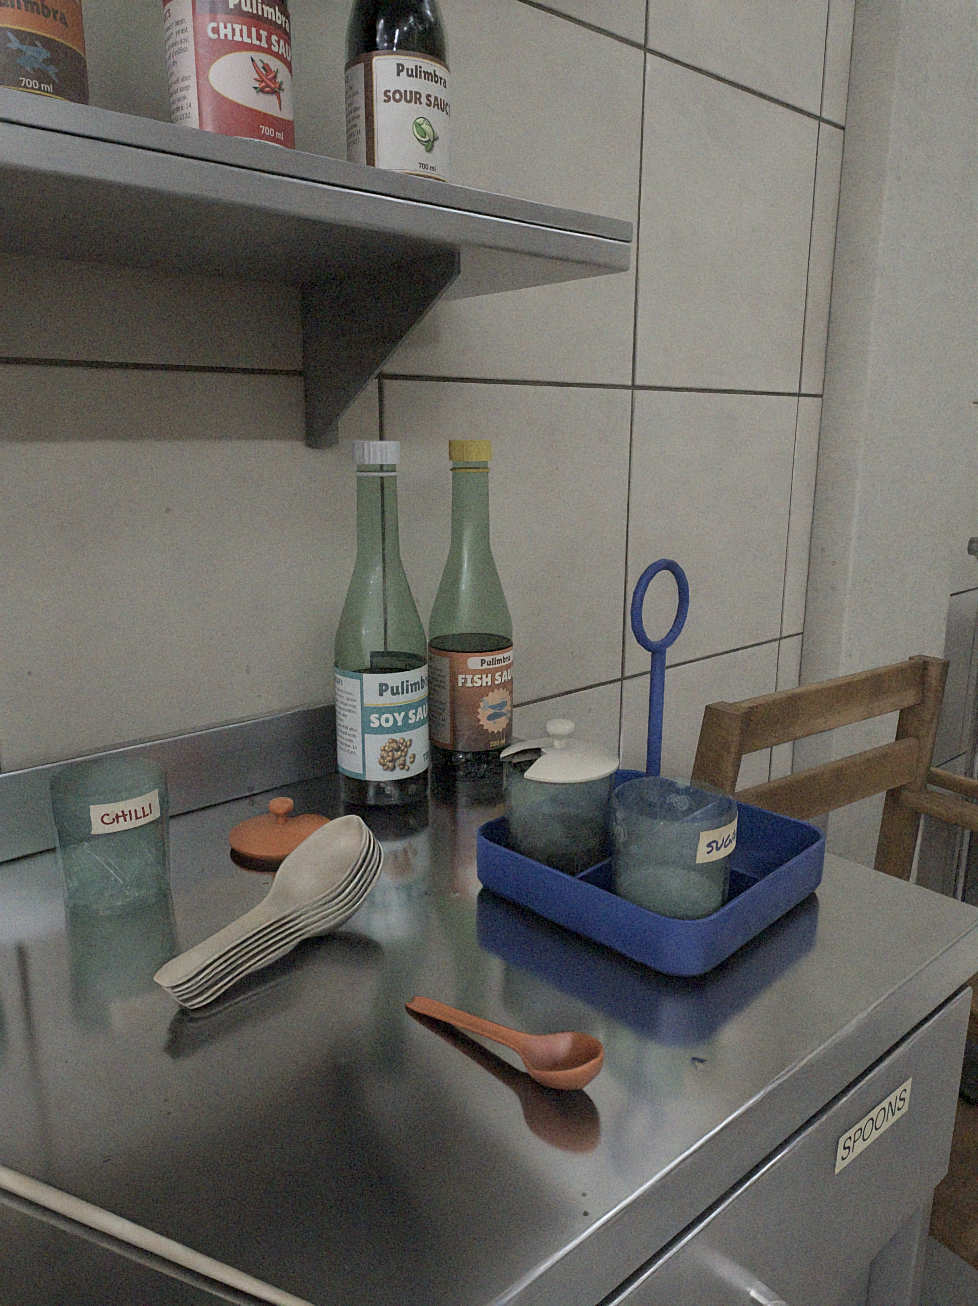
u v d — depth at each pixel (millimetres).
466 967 477
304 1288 299
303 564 715
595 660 958
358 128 569
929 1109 513
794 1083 401
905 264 1106
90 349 588
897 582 1237
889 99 1034
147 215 445
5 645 586
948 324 1203
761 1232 401
